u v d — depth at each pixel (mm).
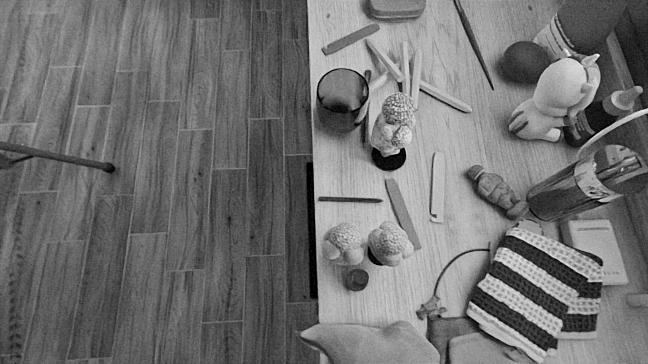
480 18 676
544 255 499
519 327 478
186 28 1778
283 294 1376
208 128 1603
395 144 496
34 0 1826
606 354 493
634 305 507
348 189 567
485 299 491
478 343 487
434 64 643
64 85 1670
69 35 1760
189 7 1821
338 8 683
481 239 543
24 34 1760
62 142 1578
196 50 1737
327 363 488
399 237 418
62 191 1506
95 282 1389
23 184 1515
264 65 1711
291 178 1528
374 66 642
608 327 504
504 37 662
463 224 550
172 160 1553
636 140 539
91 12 1805
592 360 491
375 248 450
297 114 1627
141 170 1537
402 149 580
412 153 588
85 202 1491
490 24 672
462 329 496
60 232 1451
